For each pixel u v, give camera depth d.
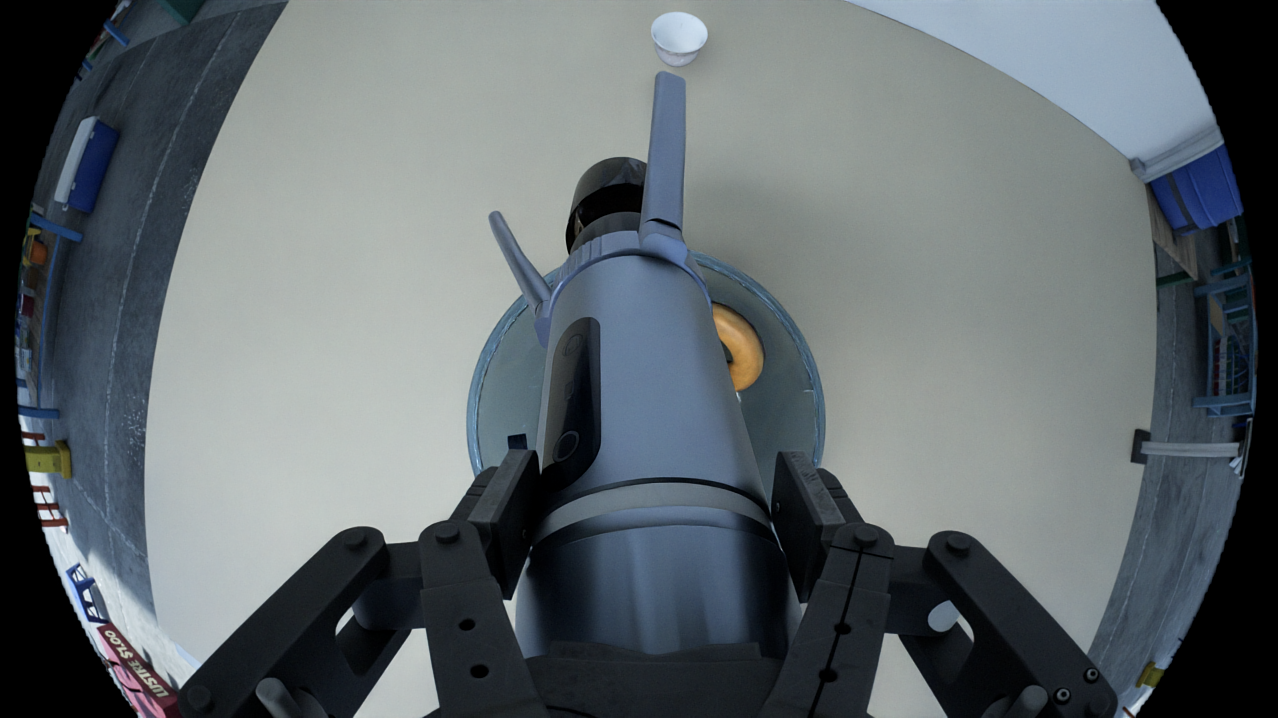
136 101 1.534
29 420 1.320
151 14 1.610
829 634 0.056
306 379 0.536
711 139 0.572
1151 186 0.782
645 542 0.096
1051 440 0.547
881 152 0.577
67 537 1.278
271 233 0.552
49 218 1.463
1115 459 0.547
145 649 1.266
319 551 0.077
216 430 0.525
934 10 0.546
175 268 0.544
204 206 0.554
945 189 0.575
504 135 0.568
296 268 0.548
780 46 0.588
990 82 0.597
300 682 0.053
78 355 1.401
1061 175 0.587
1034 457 0.545
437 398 0.538
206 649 0.489
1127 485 0.543
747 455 0.133
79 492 1.329
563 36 0.583
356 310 0.545
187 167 1.496
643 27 0.586
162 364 0.531
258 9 1.577
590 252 0.204
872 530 0.083
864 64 0.590
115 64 1.574
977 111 0.590
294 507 0.520
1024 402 0.551
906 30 0.600
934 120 0.585
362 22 0.584
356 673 0.069
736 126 0.574
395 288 0.548
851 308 0.557
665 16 0.533
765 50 0.587
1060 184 0.585
